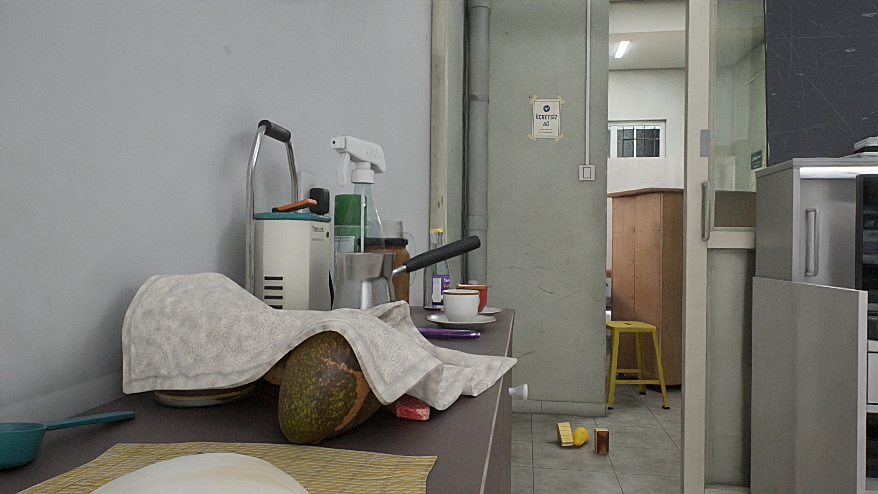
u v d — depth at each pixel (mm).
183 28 602
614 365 3380
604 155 3219
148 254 550
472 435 415
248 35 742
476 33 3193
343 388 381
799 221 1651
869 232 1509
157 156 562
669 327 3744
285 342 425
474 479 337
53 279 439
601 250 3221
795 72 1865
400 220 1654
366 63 1287
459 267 3148
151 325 474
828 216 1665
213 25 659
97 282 485
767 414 1793
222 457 142
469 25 3234
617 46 6356
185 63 606
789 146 1850
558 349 3255
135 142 530
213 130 662
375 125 1370
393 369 392
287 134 759
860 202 1513
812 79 1856
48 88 433
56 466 350
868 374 1306
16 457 337
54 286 440
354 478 334
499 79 3307
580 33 3240
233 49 705
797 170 1652
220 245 680
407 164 1743
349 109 1168
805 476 1547
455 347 768
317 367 382
